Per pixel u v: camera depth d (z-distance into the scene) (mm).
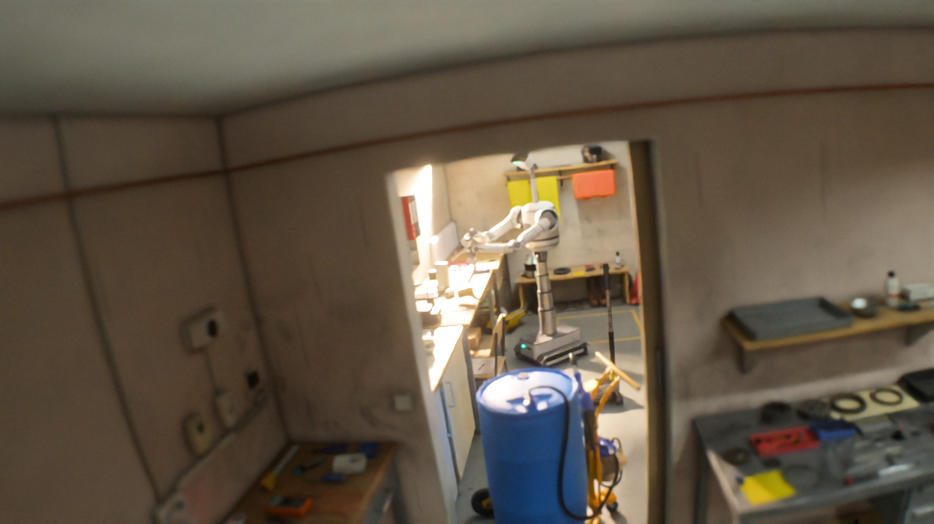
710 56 1778
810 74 1731
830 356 1936
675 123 1848
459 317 3931
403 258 2154
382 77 1945
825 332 1657
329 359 2237
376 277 2128
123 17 736
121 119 1520
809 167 1803
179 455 1623
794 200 1838
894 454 1473
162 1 722
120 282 1475
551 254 6817
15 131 1105
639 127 1870
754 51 1748
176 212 1785
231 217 2143
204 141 1984
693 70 1798
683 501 2159
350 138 2025
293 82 1701
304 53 1316
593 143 1905
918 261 1800
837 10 1379
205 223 1957
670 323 2003
